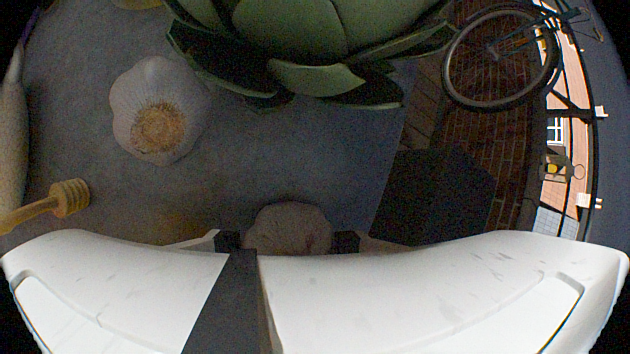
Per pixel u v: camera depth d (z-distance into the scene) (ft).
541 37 1.307
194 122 0.249
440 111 4.302
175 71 0.211
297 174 0.412
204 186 0.353
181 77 0.216
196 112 0.243
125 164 0.292
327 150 0.427
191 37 0.240
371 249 0.282
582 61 1.132
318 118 0.413
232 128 0.360
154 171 0.316
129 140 0.195
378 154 0.472
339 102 0.250
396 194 2.309
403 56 0.250
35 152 0.176
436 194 1.742
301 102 0.398
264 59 0.305
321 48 0.169
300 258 0.177
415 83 4.081
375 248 0.276
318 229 0.316
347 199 0.456
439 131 4.206
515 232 0.187
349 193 0.456
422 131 4.265
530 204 1.960
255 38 0.177
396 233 2.088
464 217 1.969
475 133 3.290
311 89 0.169
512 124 2.539
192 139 0.268
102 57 0.236
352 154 0.448
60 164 0.222
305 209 0.326
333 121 0.425
